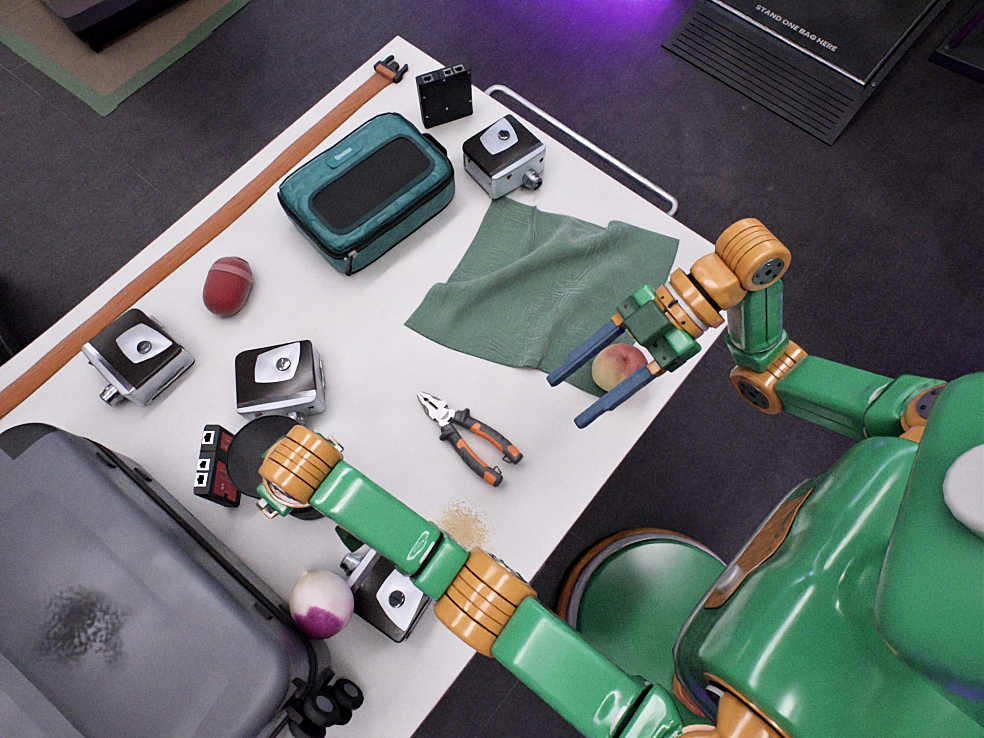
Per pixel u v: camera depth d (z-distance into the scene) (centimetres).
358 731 84.1
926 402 56.2
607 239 108.4
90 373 101.6
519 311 105.8
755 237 59.4
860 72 189.5
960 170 184.6
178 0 206.1
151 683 66.0
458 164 116.4
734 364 163.0
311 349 97.6
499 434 96.0
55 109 190.3
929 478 29.5
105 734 64.5
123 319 99.1
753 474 153.0
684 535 139.9
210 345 103.5
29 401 99.9
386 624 83.8
